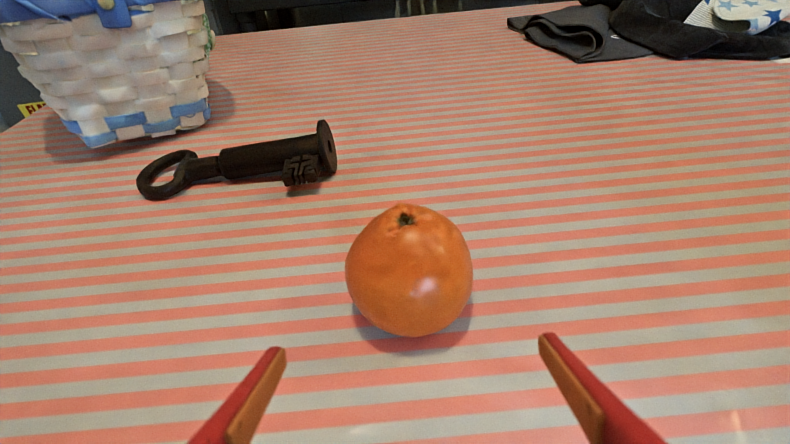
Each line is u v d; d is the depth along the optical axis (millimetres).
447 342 192
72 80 323
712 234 234
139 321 217
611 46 484
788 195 255
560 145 324
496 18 635
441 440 159
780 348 177
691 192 265
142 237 273
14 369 199
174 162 339
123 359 199
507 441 157
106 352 203
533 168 301
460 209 270
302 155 301
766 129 319
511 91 413
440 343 192
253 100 448
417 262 170
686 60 442
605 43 493
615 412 77
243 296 225
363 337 198
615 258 226
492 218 260
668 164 292
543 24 535
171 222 284
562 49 479
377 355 190
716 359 175
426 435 161
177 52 347
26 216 304
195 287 233
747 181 270
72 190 329
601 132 335
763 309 193
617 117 353
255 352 196
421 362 185
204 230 274
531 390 171
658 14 479
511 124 358
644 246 231
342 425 166
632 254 227
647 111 357
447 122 370
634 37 485
